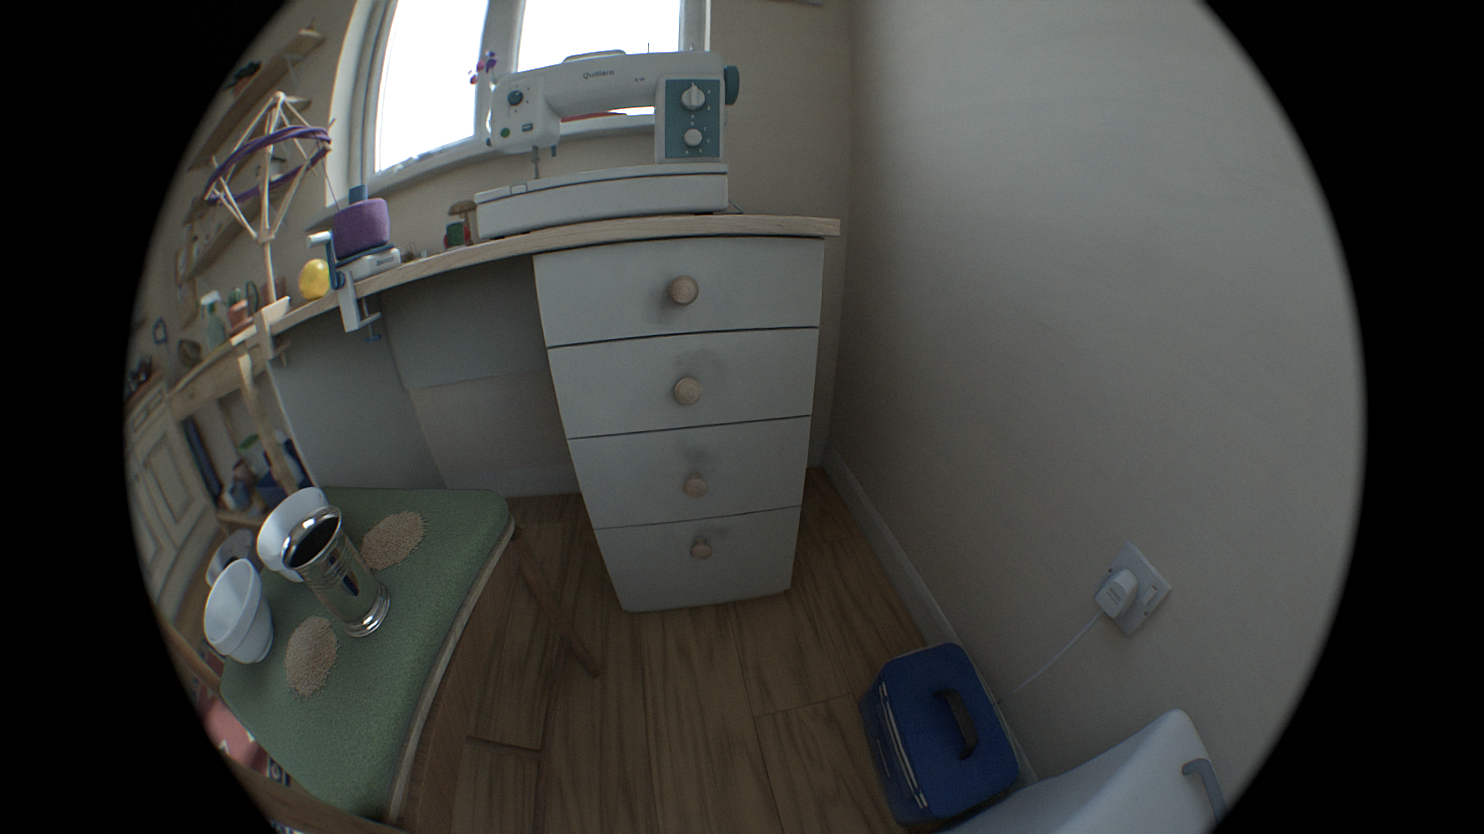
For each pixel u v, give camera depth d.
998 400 0.491
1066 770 0.250
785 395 0.525
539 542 0.911
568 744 0.476
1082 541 0.339
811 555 0.910
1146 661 0.202
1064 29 0.165
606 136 0.657
